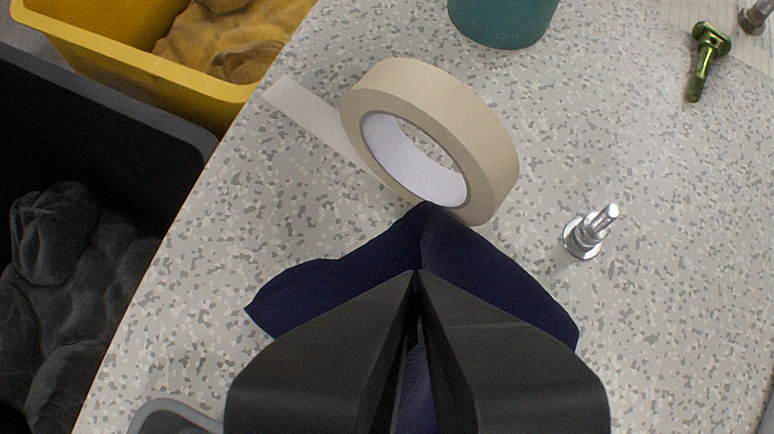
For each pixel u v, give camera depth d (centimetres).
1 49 43.1
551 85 31.3
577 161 29.4
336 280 24.5
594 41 33.3
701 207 29.4
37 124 54.9
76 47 45.7
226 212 25.6
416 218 26.2
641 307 26.5
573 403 6.9
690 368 25.4
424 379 19.9
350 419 6.7
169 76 44.2
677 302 26.8
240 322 23.6
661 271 27.4
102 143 50.9
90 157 57.1
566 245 27.0
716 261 28.1
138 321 22.8
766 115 33.3
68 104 45.5
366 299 11.4
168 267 24.1
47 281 51.5
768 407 24.6
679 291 27.1
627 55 33.3
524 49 32.1
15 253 50.7
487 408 6.9
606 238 27.7
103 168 58.5
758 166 31.4
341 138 28.0
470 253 23.8
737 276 27.9
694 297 27.1
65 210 52.2
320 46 30.3
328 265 24.8
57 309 51.6
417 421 21.2
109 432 20.5
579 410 6.9
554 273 26.6
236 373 22.6
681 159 30.5
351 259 25.2
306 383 7.2
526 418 6.8
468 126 19.8
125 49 44.8
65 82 42.6
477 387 7.2
